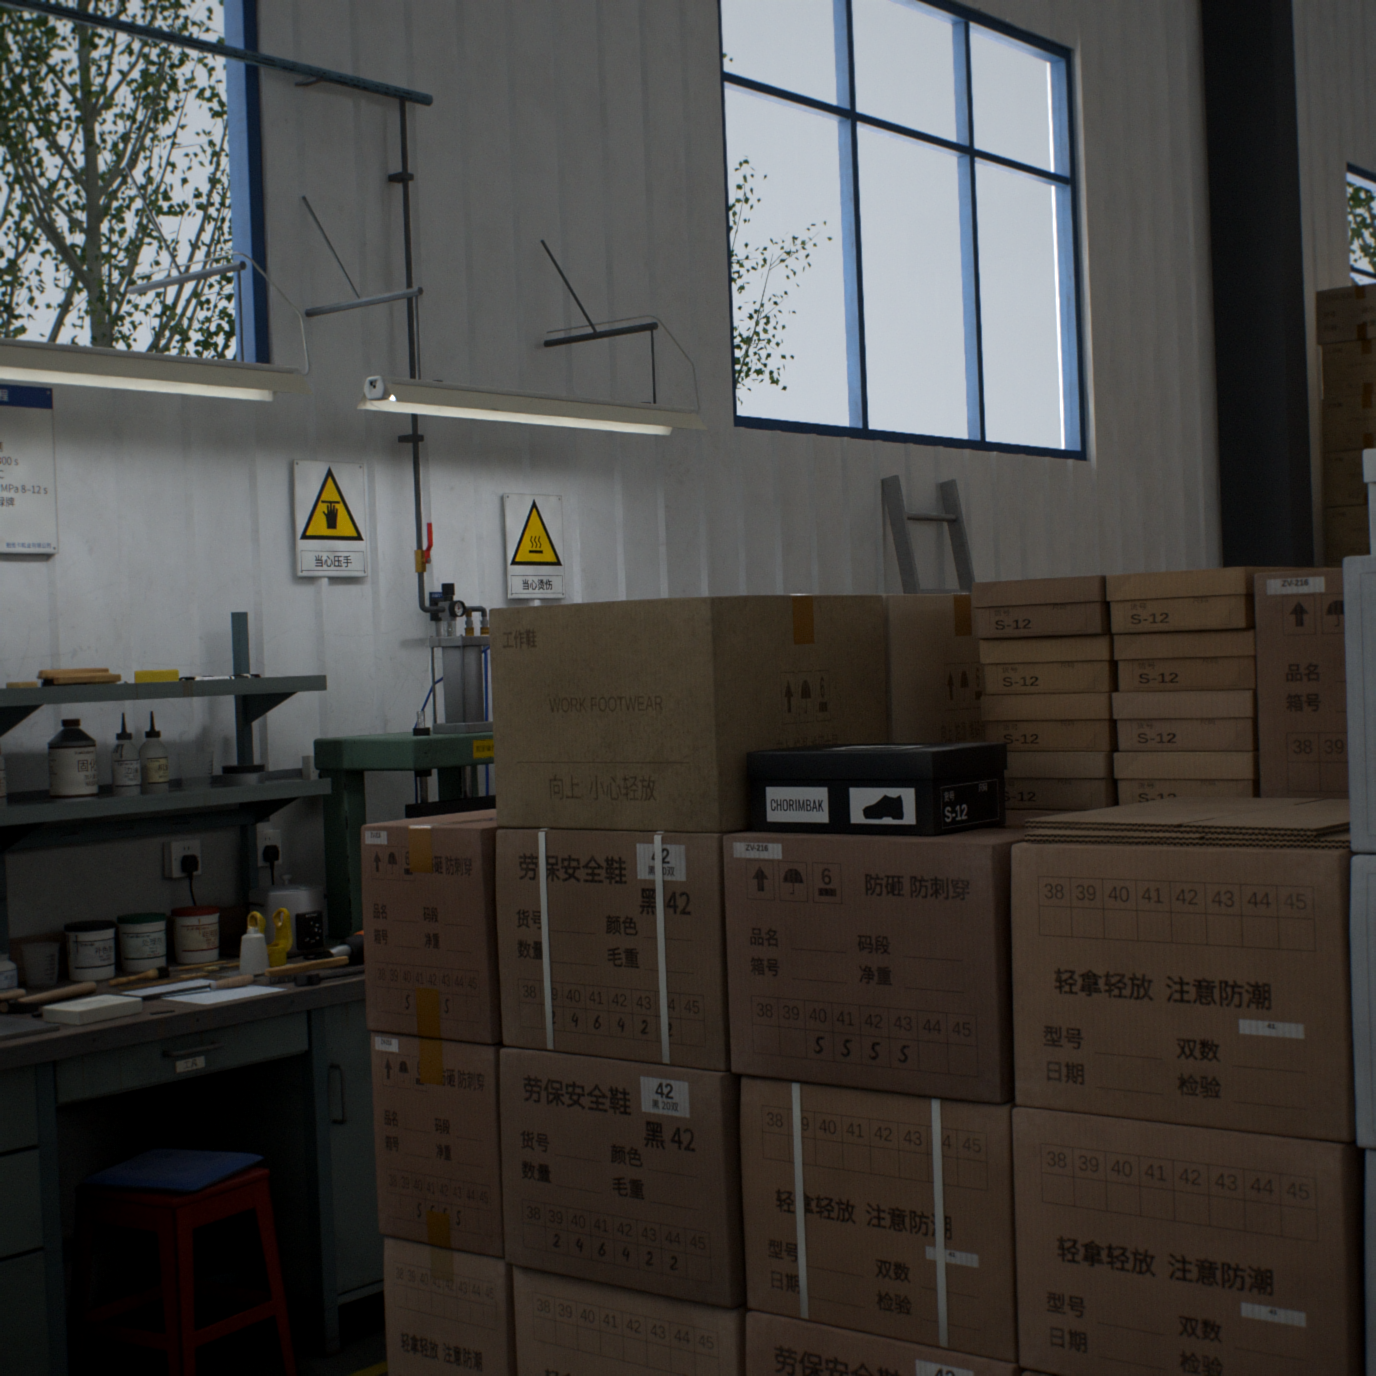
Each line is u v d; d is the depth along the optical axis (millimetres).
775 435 7017
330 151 5544
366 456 5623
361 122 5606
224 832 5211
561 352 6228
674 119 6658
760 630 2827
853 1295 2646
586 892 2893
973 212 8099
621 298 6442
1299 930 2256
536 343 6145
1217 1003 2320
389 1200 3167
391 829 3124
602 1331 2912
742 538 6867
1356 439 9806
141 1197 4170
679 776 2791
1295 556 9445
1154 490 9168
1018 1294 2484
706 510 6715
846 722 2978
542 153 6180
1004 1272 2506
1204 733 2790
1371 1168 2222
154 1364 4515
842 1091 2645
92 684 4711
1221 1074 2320
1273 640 2699
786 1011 2684
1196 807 2588
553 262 6114
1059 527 8511
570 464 6244
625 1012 2857
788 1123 2700
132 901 4995
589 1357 2929
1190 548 9429
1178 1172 2347
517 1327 3015
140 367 4498
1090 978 2417
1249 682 2754
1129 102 9067
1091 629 2880
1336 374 9880
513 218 6077
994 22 8234
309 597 5461
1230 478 9597
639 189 6518
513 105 6070
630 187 6485
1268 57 9402
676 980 2799
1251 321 9504
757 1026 2715
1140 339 9096
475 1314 3069
